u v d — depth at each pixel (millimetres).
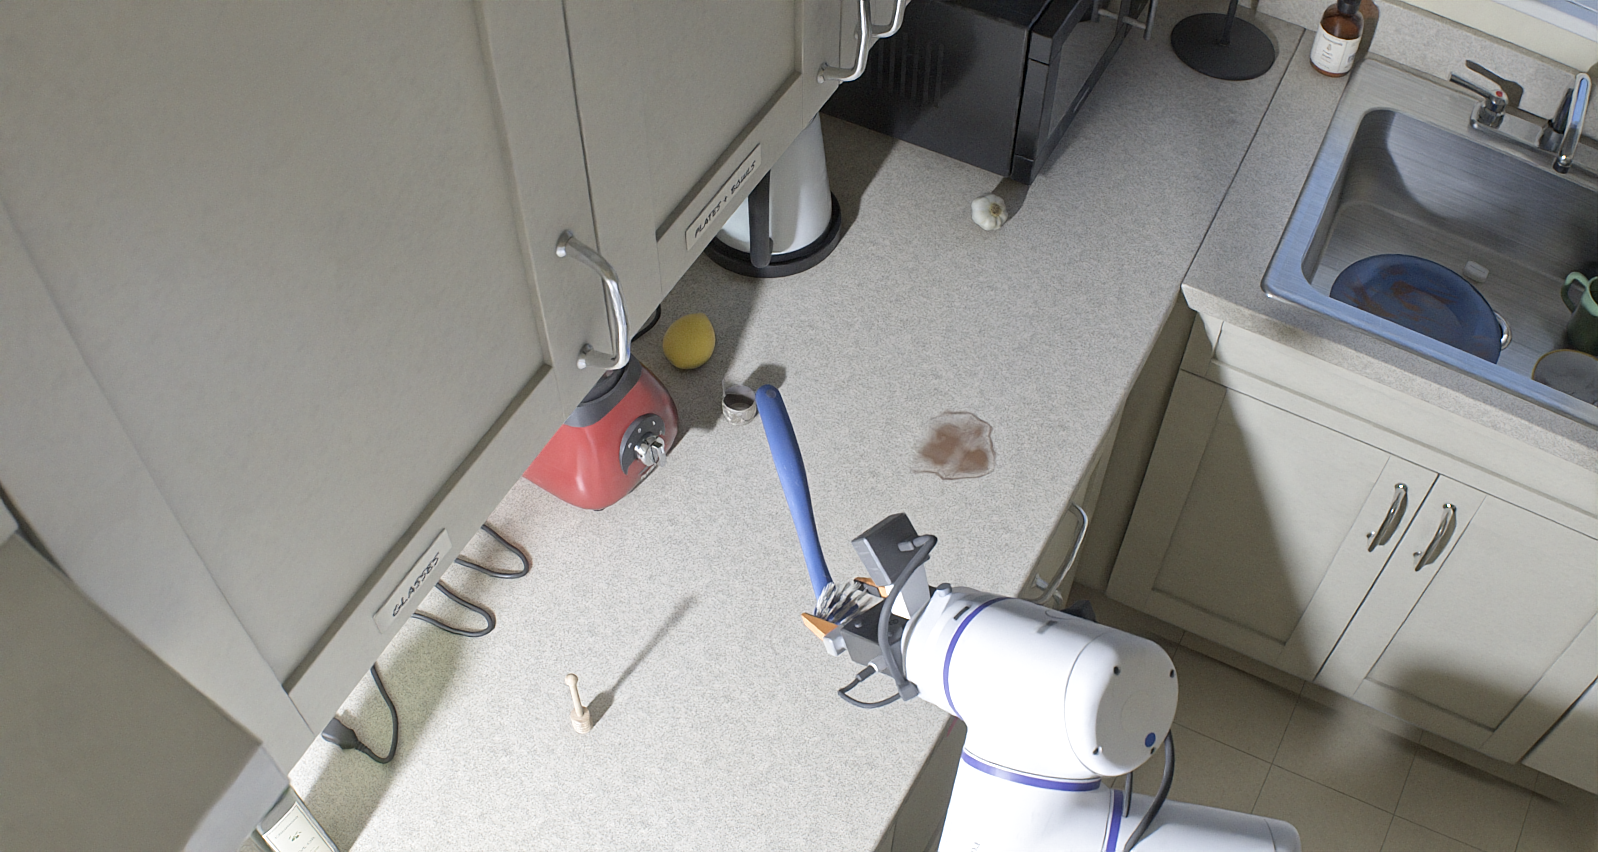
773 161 1337
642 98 1082
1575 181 1995
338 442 905
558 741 1495
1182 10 2209
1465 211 2131
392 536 1011
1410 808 2370
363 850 1419
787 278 1872
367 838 1427
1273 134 2040
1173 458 2163
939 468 1698
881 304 1846
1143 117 2057
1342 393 1905
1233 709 2495
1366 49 2159
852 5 1352
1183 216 1939
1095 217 1937
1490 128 2038
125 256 671
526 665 1548
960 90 1883
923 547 1095
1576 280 2105
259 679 908
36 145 591
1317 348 1828
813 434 1727
